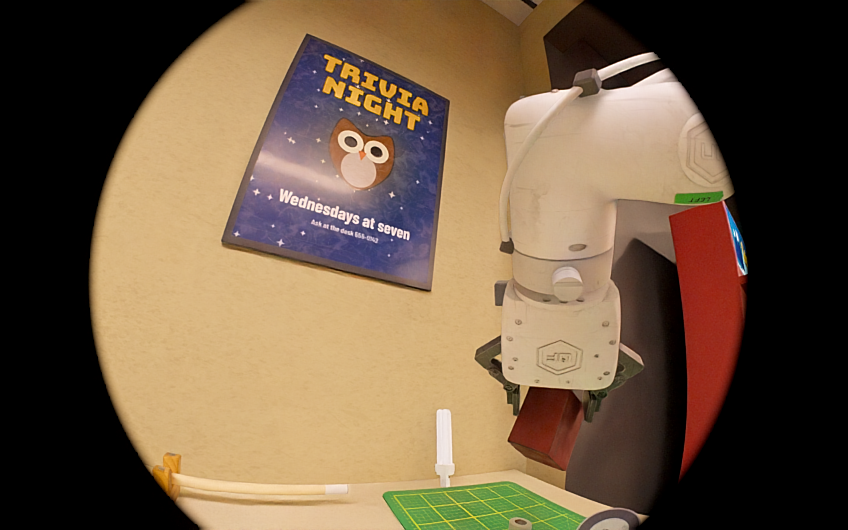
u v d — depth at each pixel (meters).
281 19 0.624
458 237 0.734
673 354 0.952
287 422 0.477
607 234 0.181
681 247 0.863
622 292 0.838
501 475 0.621
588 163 0.153
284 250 0.523
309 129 0.592
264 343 0.487
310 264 0.551
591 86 0.131
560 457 0.273
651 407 0.812
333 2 0.711
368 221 0.613
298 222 0.544
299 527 0.332
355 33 0.721
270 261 0.519
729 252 0.713
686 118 0.117
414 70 0.790
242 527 0.298
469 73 0.905
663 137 0.127
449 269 0.701
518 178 0.185
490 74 0.960
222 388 0.443
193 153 0.486
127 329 0.391
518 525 0.354
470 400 0.653
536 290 0.211
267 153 0.541
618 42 1.183
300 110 0.590
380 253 0.611
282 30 0.620
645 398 0.802
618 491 0.670
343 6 0.724
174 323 0.428
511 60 1.053
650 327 0.891
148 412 0.381
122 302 0.394
